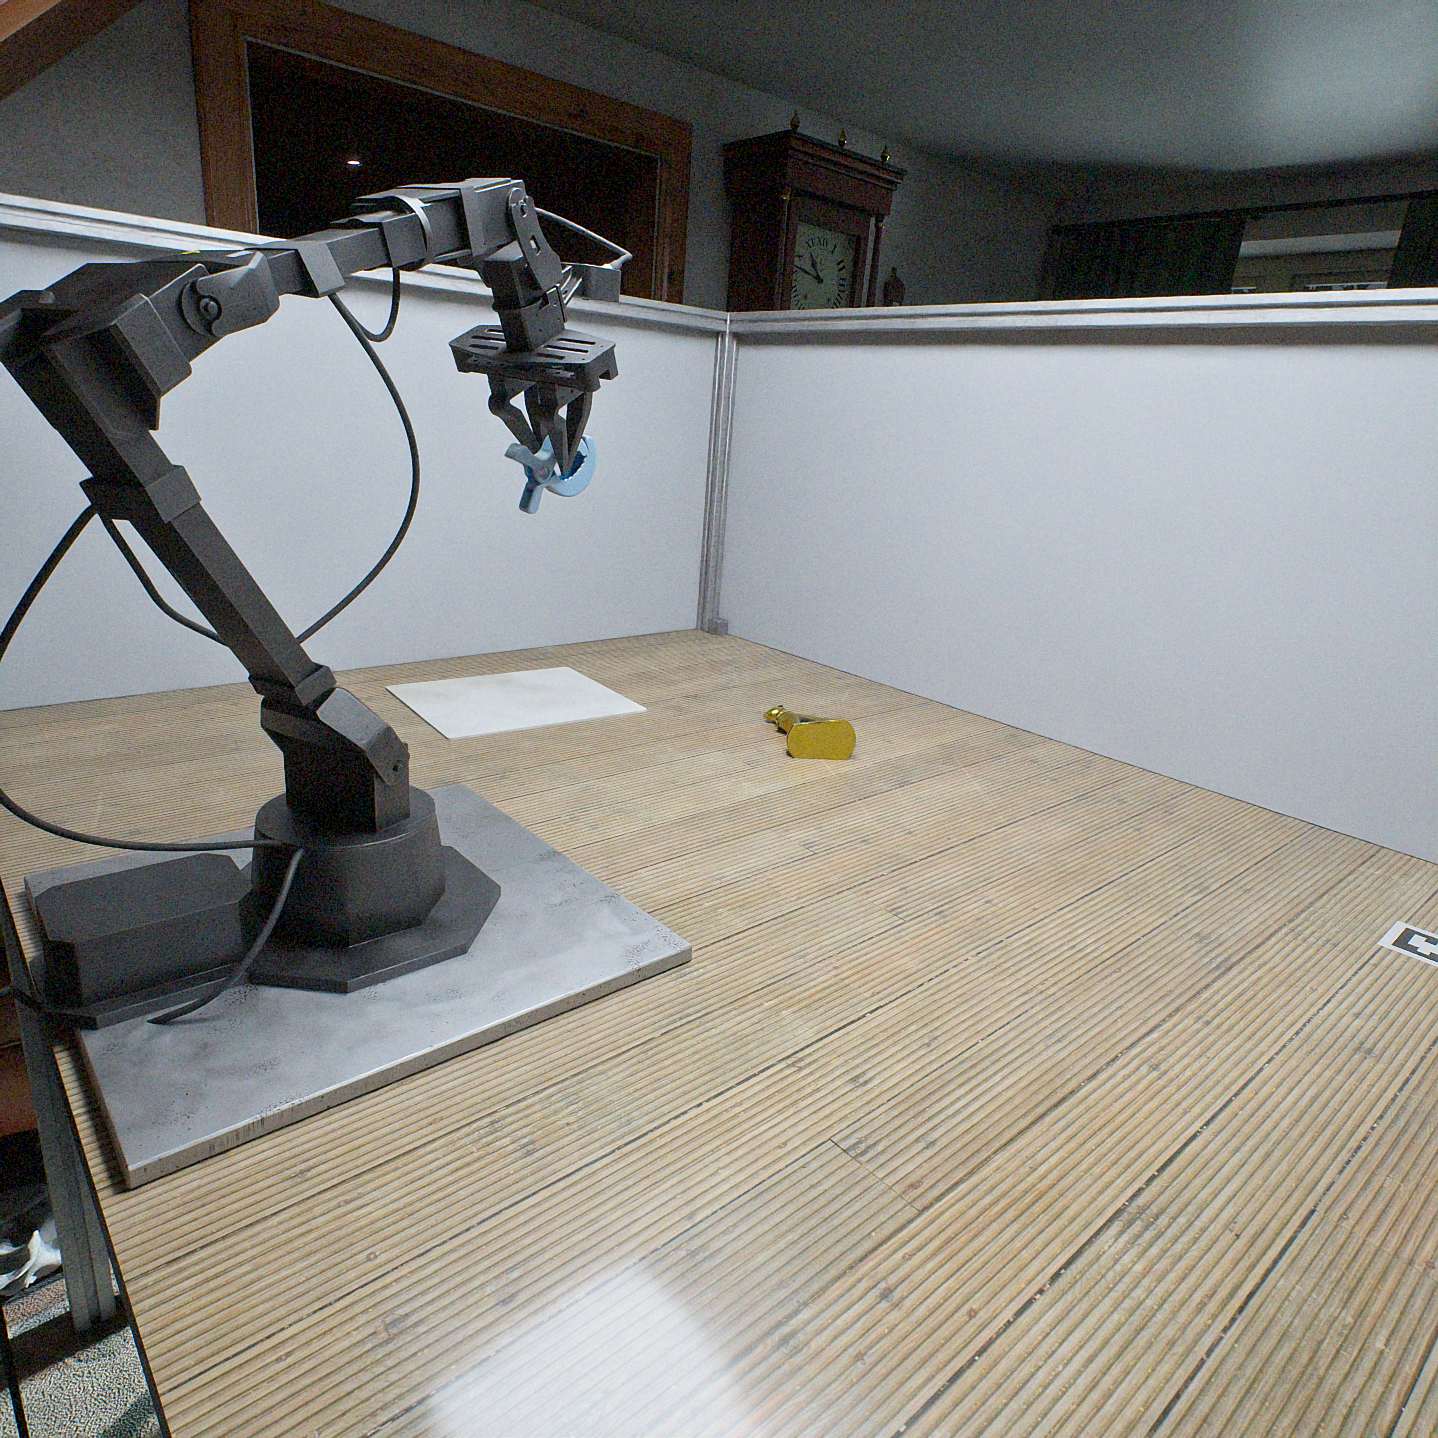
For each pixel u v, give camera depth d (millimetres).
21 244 1003
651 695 1353
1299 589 1038
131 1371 1273
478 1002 620
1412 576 960
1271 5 2065
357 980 621
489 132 3536
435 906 714
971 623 1360
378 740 636
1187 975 741
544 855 826
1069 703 1264
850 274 3014
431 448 1355
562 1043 609
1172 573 1138
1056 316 1175
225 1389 386
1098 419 1178
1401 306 915
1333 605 1016
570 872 800
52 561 510
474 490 1415
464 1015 606
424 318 1298
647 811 966
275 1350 403
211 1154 498
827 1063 609
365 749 629
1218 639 1109
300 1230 461
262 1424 374
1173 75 2497
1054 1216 503
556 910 739
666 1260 459
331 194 4933
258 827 657
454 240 658
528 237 706
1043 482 1245
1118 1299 457
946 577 1381
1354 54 2283
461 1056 590
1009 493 1284
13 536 1068
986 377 1284
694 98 2723
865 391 1441
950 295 3689
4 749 999
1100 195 3782
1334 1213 519
